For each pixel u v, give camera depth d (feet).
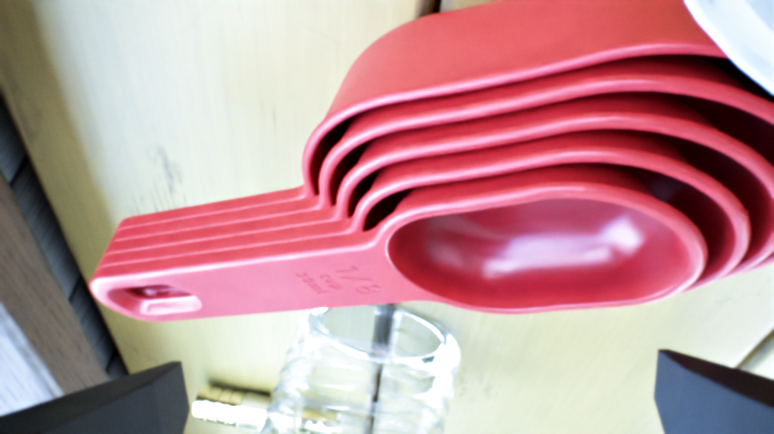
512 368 1.243
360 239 0.679
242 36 0.785
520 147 0.590
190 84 0.857
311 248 0.700
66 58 0.861
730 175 0.633
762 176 0.558
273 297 0.775
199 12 0.770
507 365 1.238
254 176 0.969
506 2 0.645
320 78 0.812
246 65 0.817
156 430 0.444
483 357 1.232
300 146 0.906
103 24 0.808
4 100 0.947
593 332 1.109
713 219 0.619
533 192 0.574
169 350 1.454
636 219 0.658
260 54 0.801
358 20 0.741
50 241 1.273
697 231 0.578
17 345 1.113
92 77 0.878
